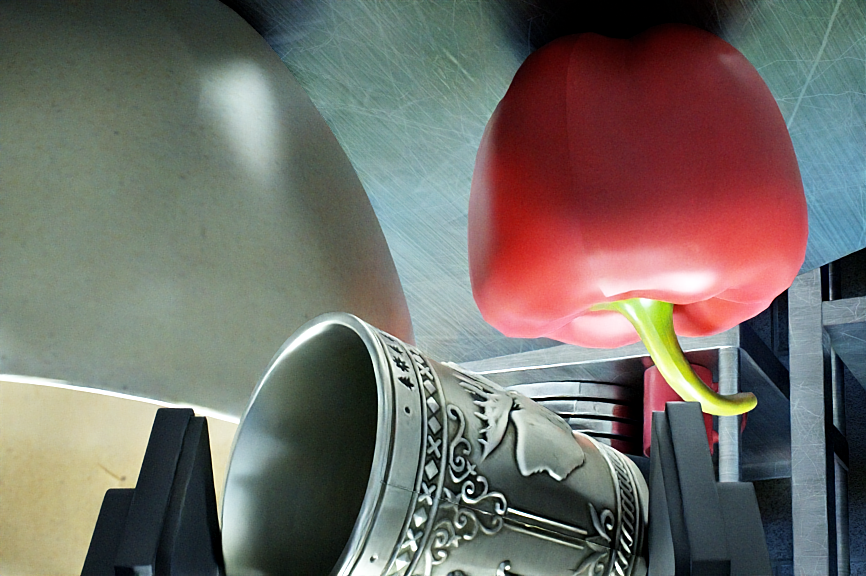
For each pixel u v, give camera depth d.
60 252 0.338
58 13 0.385
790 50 0.437
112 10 0.390
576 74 0.407
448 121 0.482
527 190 0.403
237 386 0.341
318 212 0.379
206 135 0.369
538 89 0.409
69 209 0.344
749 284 0.409
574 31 0.435
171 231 0.349
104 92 0.365
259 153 0.375
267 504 0.288
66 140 0.354
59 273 0.335
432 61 0.453
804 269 0.559
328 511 0.292
